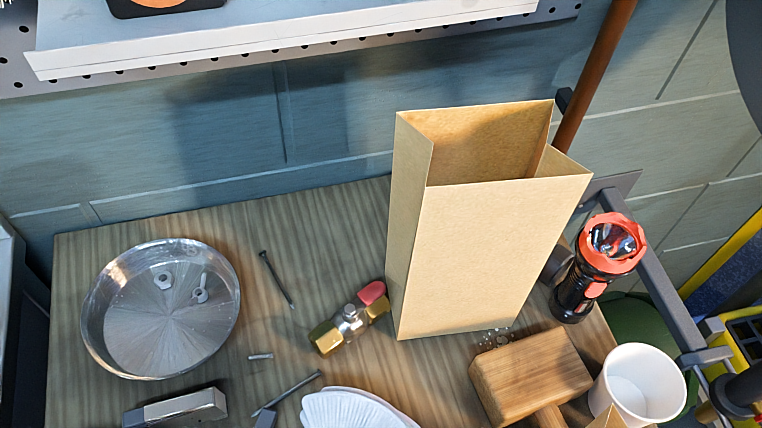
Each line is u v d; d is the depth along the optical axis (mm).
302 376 608
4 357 592
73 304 643
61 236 687
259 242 690
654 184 949
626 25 582
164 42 376
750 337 1250
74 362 609
